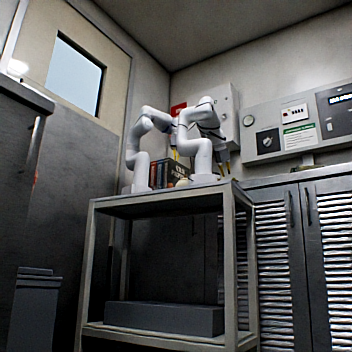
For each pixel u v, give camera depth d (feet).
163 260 5.361
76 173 5.378
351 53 5.897
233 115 6.604
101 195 5.798
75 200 5.262
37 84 4.976
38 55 5.073
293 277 4.065
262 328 4.106
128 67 7.180
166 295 5.113
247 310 4.289
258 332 3.943
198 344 3.324
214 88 7.034
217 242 4.878
